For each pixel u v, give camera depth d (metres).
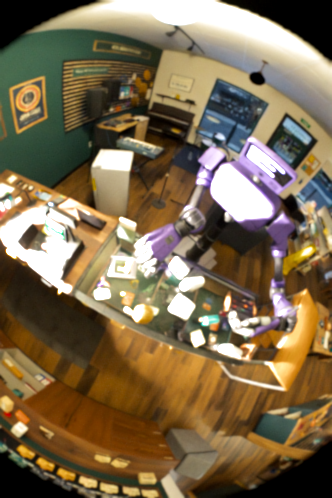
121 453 0.394
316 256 2.116
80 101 1.561
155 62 1.975
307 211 3.391
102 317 1.661
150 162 3.201
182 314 0.890
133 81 2.104
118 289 1.175
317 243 2.058
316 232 2.110
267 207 0.829
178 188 2.938
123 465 0.306
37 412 0.429
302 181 3.143
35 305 1.496
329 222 1.902
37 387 0.809
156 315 1.364
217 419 1.195
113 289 1.166
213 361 1.638
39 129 1.325
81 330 1.527
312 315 1.110
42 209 0.949
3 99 0.478
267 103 2.089
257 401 1.343
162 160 3.339
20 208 1.027
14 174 1.191
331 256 3.568
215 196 1.123
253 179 0.860
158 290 1.477
